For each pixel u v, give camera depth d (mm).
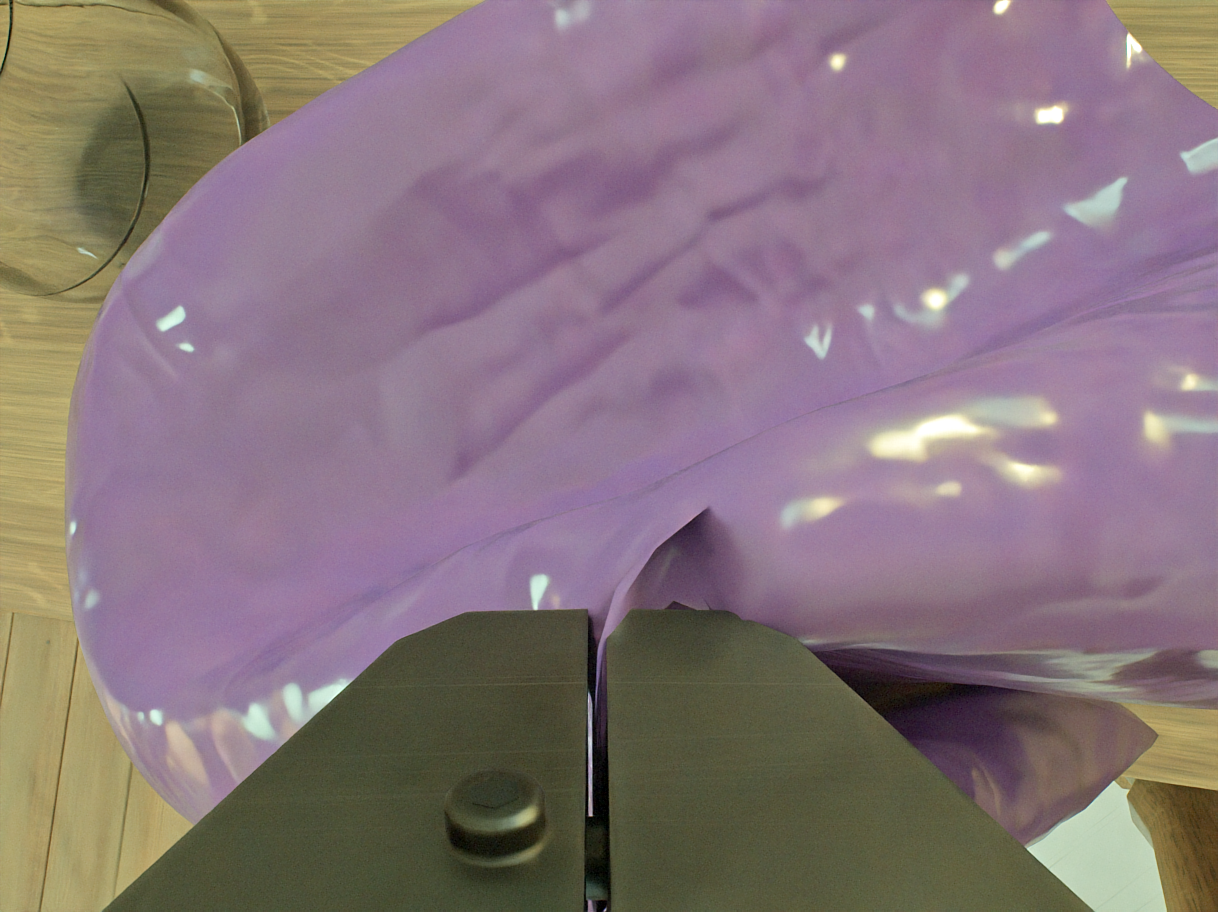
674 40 182
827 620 95
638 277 187
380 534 189
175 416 197
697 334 190
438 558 182
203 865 66
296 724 141
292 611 181
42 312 343
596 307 187
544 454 189
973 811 71
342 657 135
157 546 195
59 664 1193
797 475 97
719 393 189
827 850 67
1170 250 181
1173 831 398
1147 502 102
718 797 72
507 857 66
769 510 95
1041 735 196
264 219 185
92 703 1181
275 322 190
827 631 96
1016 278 195
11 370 344
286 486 196
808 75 192
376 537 189
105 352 201
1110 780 221
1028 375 110
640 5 181
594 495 184
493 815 66
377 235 184
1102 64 213
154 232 197
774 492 96
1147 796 433
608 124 181
